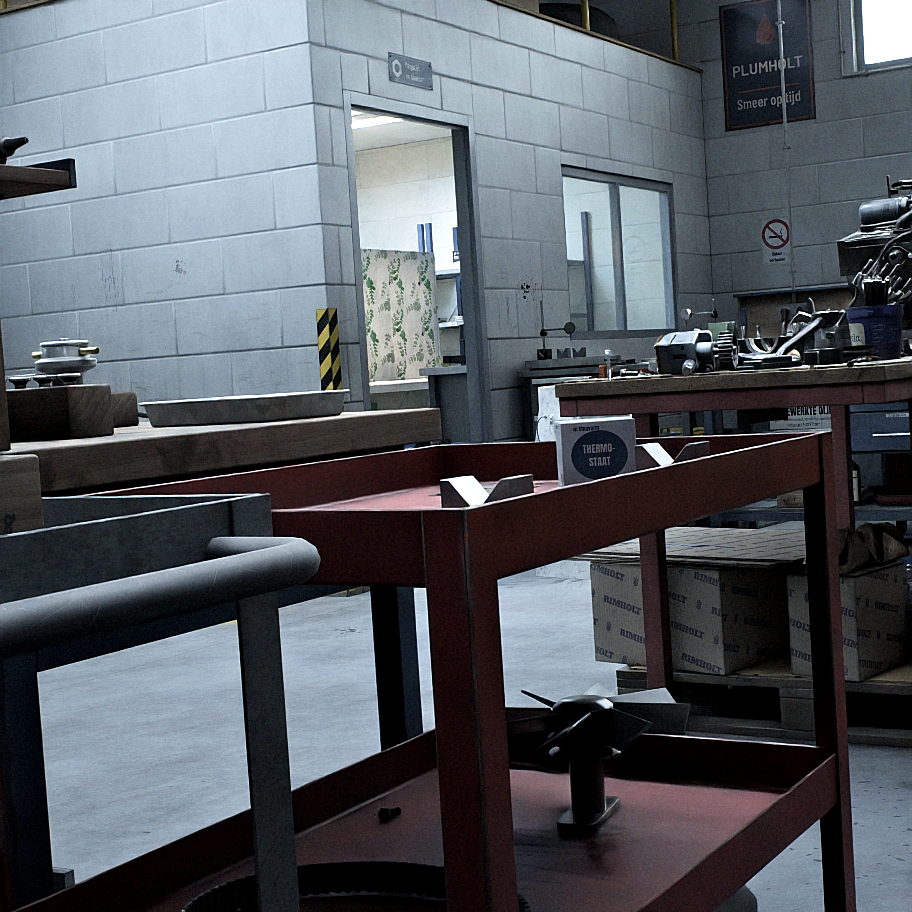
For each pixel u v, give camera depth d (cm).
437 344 925.9
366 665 490.7
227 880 139.4
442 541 93.5
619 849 141.0
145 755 388.6
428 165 1105.7
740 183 983.7
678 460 139.6
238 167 658.4
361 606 617.6
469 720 93.5
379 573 96.6
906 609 369.2
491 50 761.8
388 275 883.3
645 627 375.1
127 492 132.7
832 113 949.0
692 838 142.8
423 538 94.3
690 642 375.7
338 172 648.6
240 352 666.2
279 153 646.3
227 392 671.5
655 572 372.6
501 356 762.2
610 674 452.0
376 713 419.9
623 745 141.3
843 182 948.7
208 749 390.7
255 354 661.6
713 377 321.4
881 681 353.2
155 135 681.5
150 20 677.8
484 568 94.2
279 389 656.3
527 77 792.8
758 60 970.5
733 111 981.8
